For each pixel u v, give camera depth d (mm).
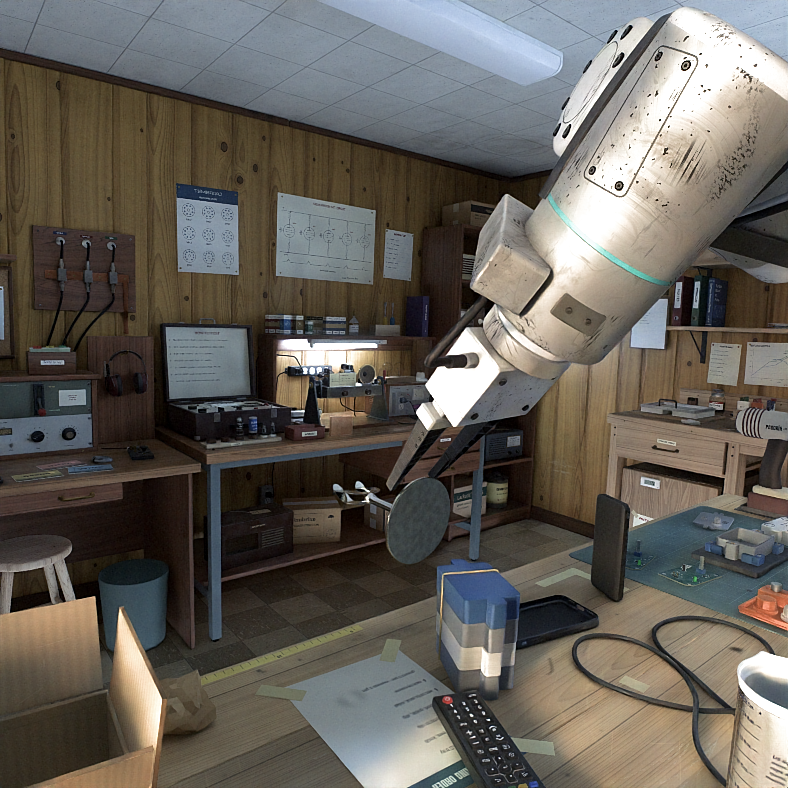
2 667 430
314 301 3247
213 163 2825
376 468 3058
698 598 860
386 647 711
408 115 2913
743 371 2983
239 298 2980
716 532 1151
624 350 3492
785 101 279
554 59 2159
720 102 285
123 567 2429
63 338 2511
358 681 641
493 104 2729
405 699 612
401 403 3206
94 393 2320
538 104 2709
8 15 1994
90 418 2323
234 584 2912
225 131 2844
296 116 2972
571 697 623
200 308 2863
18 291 2390
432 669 669
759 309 2910
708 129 292
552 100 2654
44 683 442
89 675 459
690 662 694
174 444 2517
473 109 2802
